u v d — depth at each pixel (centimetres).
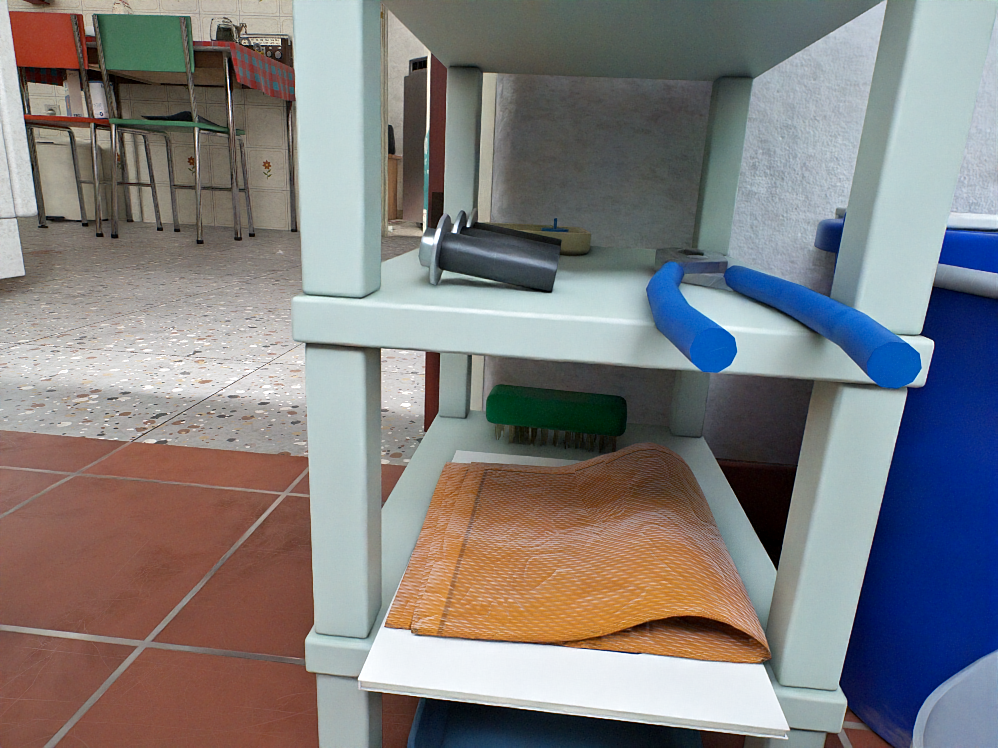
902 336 20.1
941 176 18.8
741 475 51.8
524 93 46.8
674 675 23.7
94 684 35.4
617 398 44.9
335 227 20.9
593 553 28.9
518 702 22.4
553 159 47.9
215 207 336.1
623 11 28.0
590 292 25.6
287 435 70.8
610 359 20.9
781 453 52.3
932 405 28.1
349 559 24.3
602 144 47.2
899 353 13.9
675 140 46.7
